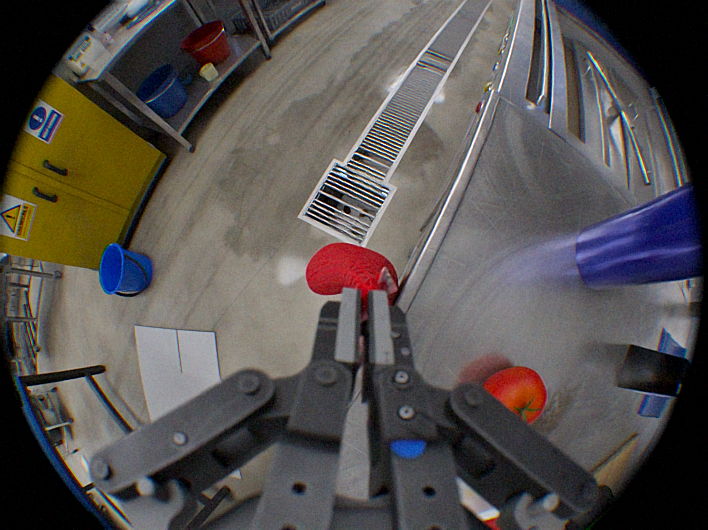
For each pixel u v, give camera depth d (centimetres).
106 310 125.4
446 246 22.6
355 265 15.3
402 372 6.2
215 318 116.9
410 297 21.6
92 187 80.8
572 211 21.6
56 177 55.3
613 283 16.0
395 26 130.2
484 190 22.8
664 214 7.8
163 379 115.6
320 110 124.5
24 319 89.0
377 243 114.1
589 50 32.4
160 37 86.3
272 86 130.1
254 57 136.2
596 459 16.7
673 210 6.6
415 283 21.7
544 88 21.3
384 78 124.1
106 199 93.6
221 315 116.8
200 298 118.8
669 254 7.6
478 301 21.8
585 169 21.9
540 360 20.4
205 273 119.9
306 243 116.8
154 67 101.1
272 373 111.8
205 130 130.9
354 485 20.6
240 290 117.2
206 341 115.1
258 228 119.7
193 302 118.9
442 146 116.5
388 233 114.1
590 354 19.6
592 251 18.0
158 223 126.6
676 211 6.2
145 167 110.7
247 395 5.4
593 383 19.0
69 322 130.5
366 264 15.6
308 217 118.1
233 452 5.5
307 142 122.7
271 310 114.9
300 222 118.1
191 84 115.0
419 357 21.8
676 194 6.1
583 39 30.7
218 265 119.6
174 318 119.1
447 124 117.7
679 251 6.4
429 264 21.8
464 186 22.2
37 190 45.3
